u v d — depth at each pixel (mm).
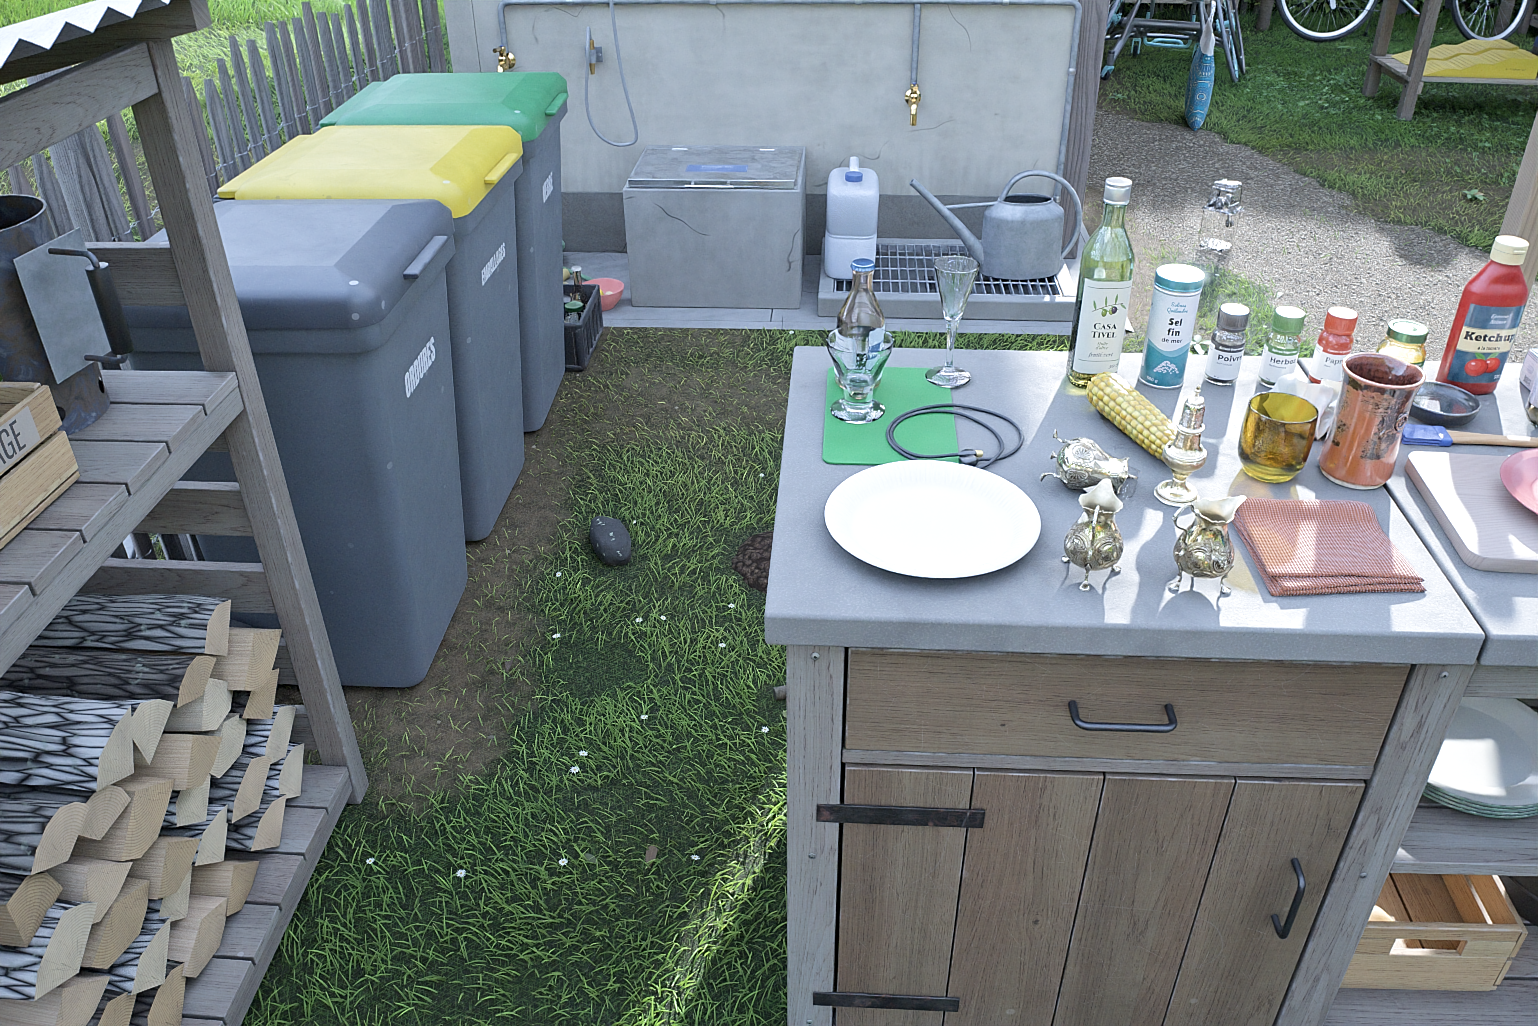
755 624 2527
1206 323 3809
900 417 1481
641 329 3810
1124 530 1275
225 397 1607
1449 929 1495
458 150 2439
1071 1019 1533
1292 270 4191
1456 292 4019
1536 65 5747
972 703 1246
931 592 1186
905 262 4187
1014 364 1617
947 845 1367
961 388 1559
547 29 3943
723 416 3310
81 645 1681
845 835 1368
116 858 1484
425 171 2315
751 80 3992
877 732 1277
